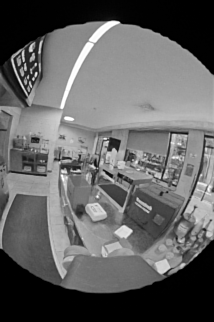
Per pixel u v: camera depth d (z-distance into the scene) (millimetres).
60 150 5452
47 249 709
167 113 1902
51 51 560
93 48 611
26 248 536
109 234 524
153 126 2698
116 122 4144
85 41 476
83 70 1097
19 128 2610
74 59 821
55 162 5317
